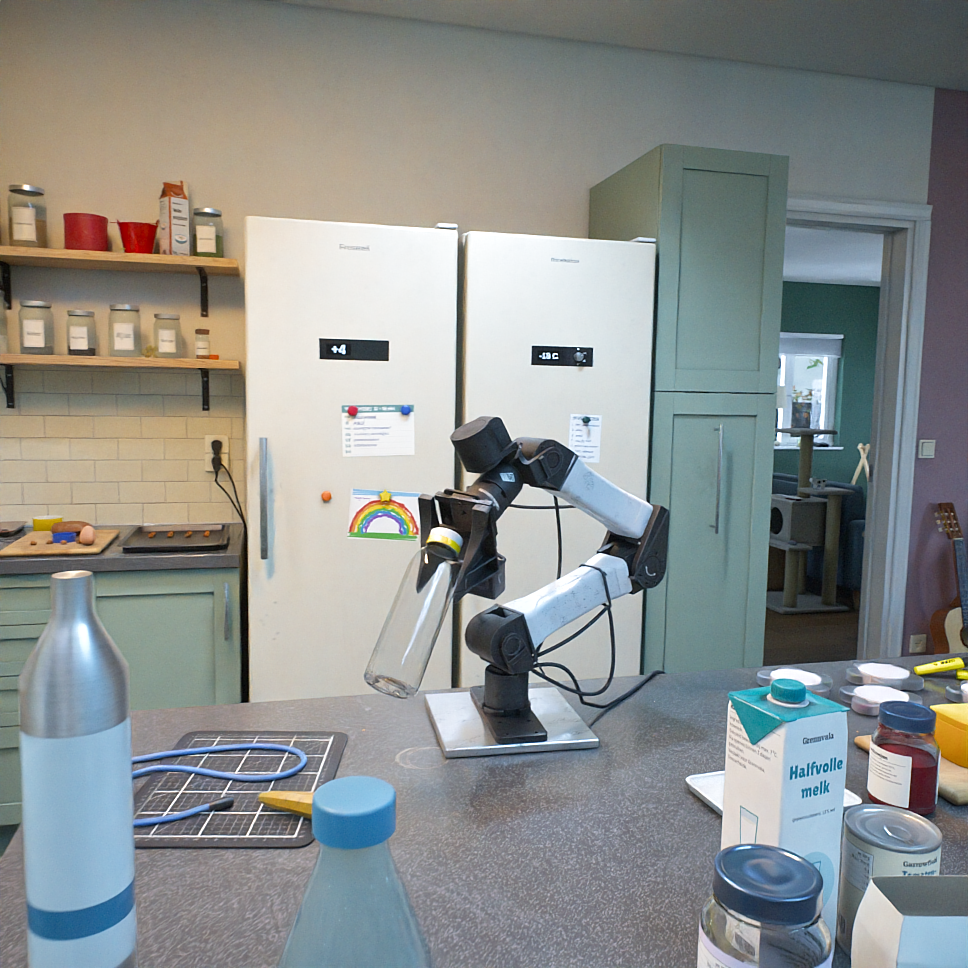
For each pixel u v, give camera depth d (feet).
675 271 8.828
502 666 3.780
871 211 11.593
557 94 10.387
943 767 3.441
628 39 10.312
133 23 9.154
